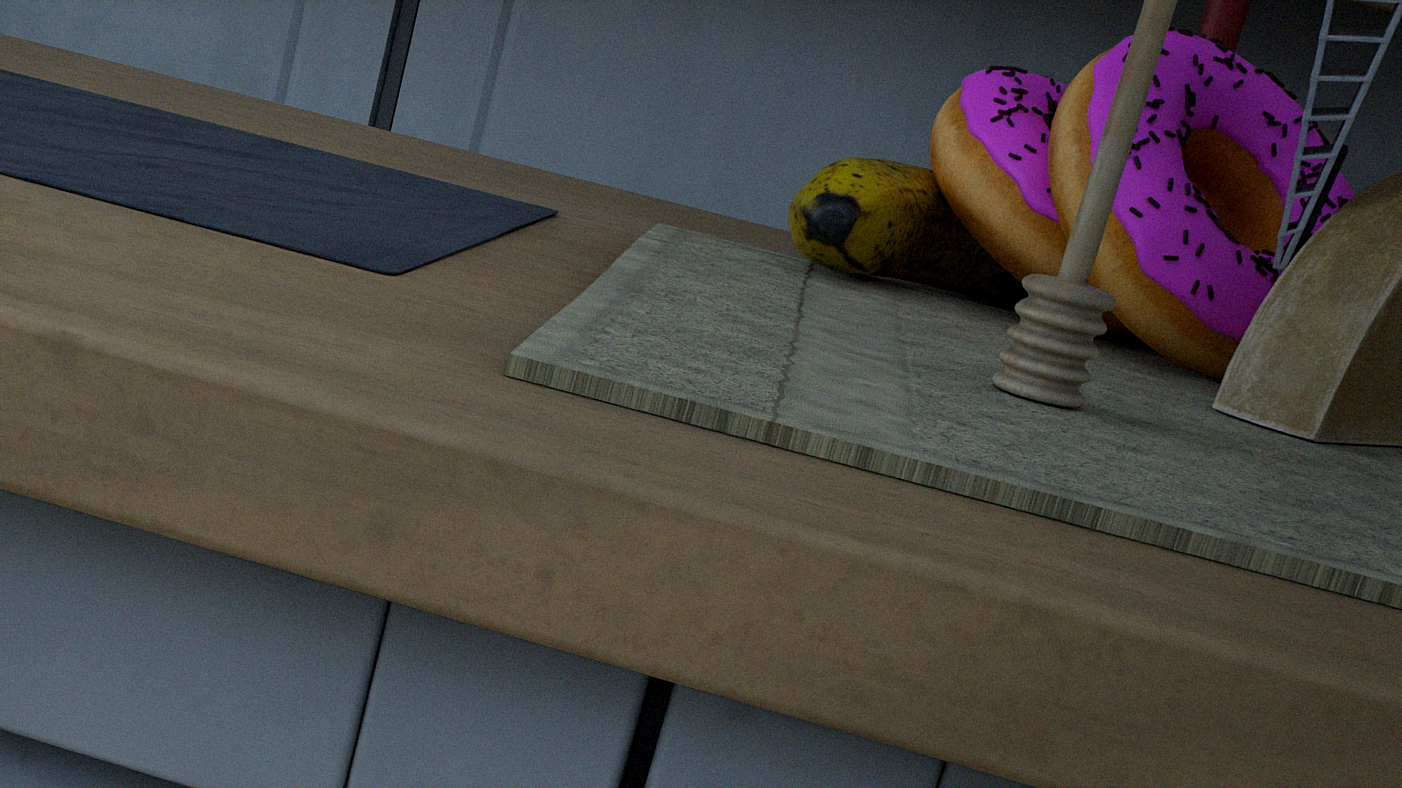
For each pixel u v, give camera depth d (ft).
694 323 1.627
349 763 1.264
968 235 2.272
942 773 1.186
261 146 2.228
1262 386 1.779
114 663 1.279
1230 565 1.267
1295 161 1.801
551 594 1.145
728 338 1.591
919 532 1.158
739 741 1.203
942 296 2.216
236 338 1.245
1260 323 1.793
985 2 2.803
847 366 1.592
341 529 1.164
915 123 2.857
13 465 1.199
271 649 1.254
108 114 2.190
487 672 1.228
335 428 1.152
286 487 1.165
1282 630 1.128
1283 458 1.647
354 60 3.007
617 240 2.181
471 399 1.230
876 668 1.115
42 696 1.295
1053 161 2.015
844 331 1.781
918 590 1.101
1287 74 2.742
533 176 2.650
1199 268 1.944
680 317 1.641
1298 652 1.087
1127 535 1.272
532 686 1.223
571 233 2.148
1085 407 1.660
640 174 2.954
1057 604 1.089
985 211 2.117
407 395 1.200
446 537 1.151
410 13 2.989
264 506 1.171
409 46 3.005
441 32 2.971
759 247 2.440
